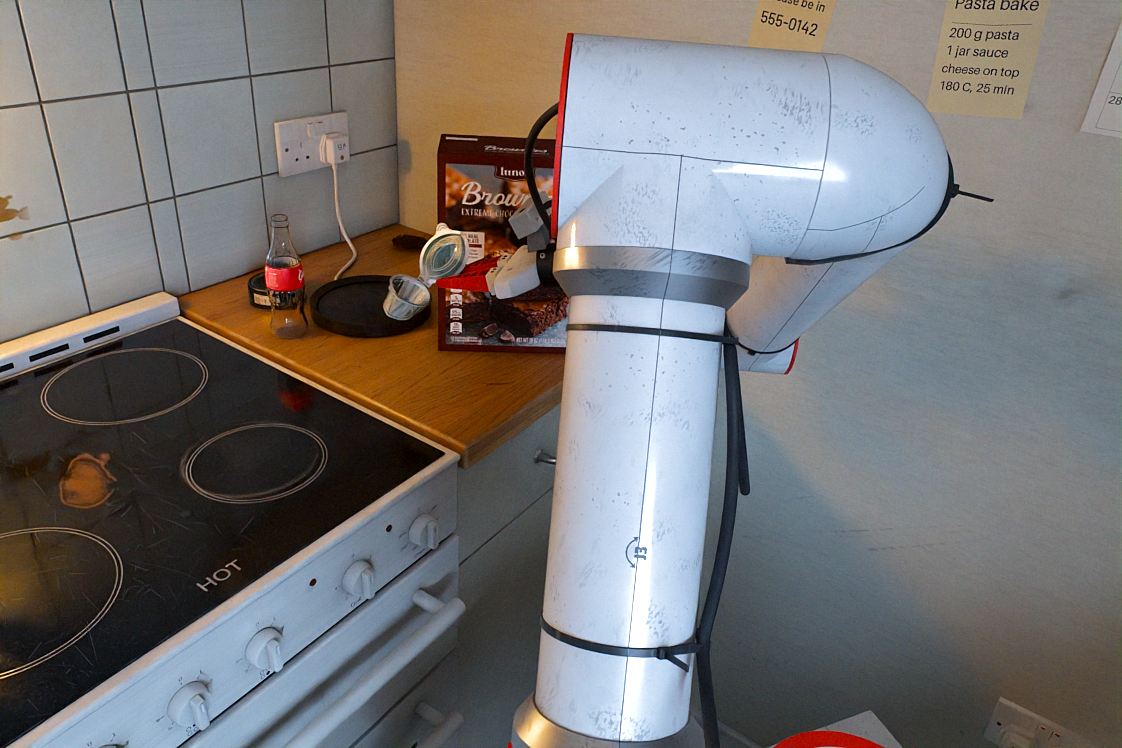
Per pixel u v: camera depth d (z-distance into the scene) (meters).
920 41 0.974
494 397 1.061
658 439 0.438
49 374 1.047
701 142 0.423
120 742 0.679
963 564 1.193
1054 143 0.935
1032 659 1.187
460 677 1.200
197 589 0.746
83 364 1.074
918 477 1.183
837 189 0.428
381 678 0.864
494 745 1.395
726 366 0.457
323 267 1.389
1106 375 0.994
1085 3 0.872
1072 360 1.009
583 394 0.453
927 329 1.096
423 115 1.466
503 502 1.129
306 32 1.283
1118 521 1.049
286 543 0.806
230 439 0.951
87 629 0.699
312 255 1.432
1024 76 0.927
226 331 1.175
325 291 1.268
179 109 1.154
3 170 0.995
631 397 0.438
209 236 1.261
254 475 0.896
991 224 1.004
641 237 0.425
